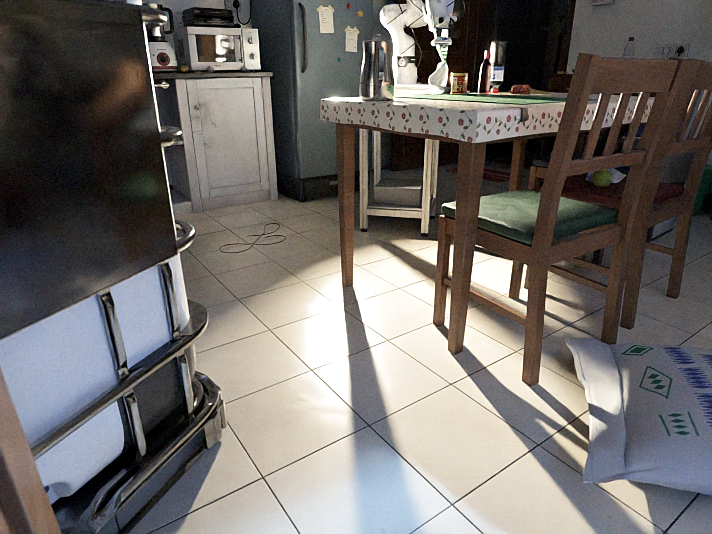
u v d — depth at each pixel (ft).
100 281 2.507
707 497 3.260
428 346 5.148
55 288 2.262
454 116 4.059
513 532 3.045
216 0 10.355
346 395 4.377
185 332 3.324
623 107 3.873
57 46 2.103
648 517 3.125
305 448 3.759
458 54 13.818
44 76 2.069
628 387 3.916
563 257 4.312
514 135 4.192
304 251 7.895
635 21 10.353
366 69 5.164
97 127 2.352
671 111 4.567
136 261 2.712
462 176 4.310
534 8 15.245
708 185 9.432
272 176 10.849
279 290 6.494
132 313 2.888
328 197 11.279
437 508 3.225
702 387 3.538
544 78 17.778
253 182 10.666
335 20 9.721
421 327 5.540
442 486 3.399
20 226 2.064
